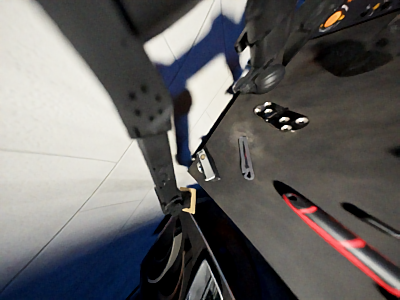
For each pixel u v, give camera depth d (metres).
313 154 0.217
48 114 0.203
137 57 0.072
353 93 0.230
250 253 0.680
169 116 0.107
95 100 0.221
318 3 0.208
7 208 0.245
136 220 0.521
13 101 0.186
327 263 0.178
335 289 0.173
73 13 0.057
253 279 0.606
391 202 0.174
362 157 0.194
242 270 0.628
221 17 0.310
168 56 0.262
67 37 0.057
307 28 0.215
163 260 0.480
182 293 0.383
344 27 0.284
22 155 0.215
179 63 0.285
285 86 0.301
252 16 0.169
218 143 0.360
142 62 0.074
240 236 0.735
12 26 0.168
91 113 0.226
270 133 0.272
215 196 0.294
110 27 0.062
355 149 0.199
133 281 0.881
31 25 0.171
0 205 0.238
